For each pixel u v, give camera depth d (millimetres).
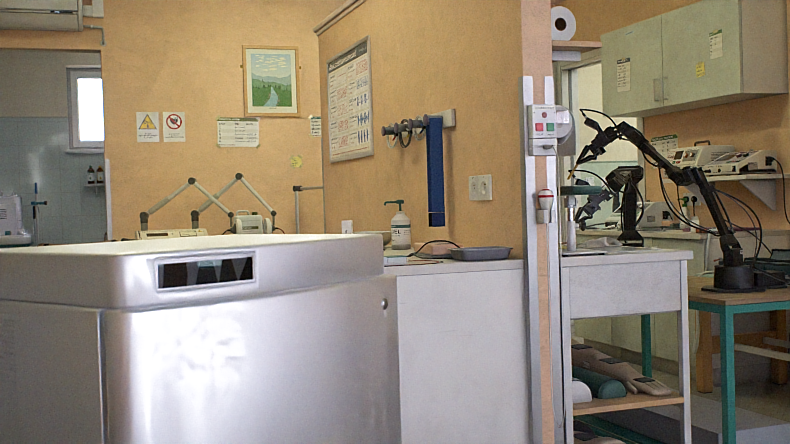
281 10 6707
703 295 2986
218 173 6572
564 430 2764
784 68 5016
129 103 6370
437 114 3300
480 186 2980
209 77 6545
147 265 1546
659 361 5382
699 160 5331
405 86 3659
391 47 3804
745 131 5364
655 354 5311
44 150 9653
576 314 2764
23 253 1693
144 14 6396
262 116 6670
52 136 9677
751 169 5031
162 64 6439
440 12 3280
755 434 3056
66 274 1605
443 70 3273
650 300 2848
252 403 1658
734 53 4958
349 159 4428
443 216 3250
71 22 6091
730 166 5067
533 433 2714
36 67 9619
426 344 2626
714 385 4917
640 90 5799
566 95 7385
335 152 4671
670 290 2871
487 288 2685
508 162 2803
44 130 9651
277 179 6710
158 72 6431
